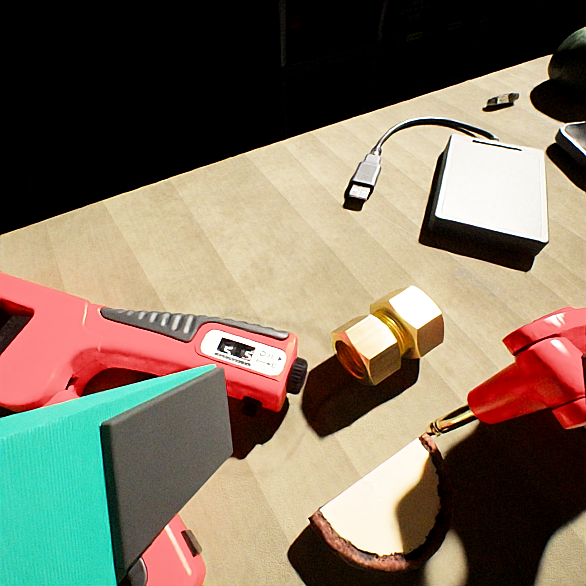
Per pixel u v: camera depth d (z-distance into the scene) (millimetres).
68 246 216
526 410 105
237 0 1589
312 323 181
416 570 123
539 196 212
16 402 135
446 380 162
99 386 164
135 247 214
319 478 140
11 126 1765
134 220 228
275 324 181
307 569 124
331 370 166
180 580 105
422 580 121
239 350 149
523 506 133
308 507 134
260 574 123
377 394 159
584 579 120
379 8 1369
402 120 288
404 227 218
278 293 192
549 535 128
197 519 133
